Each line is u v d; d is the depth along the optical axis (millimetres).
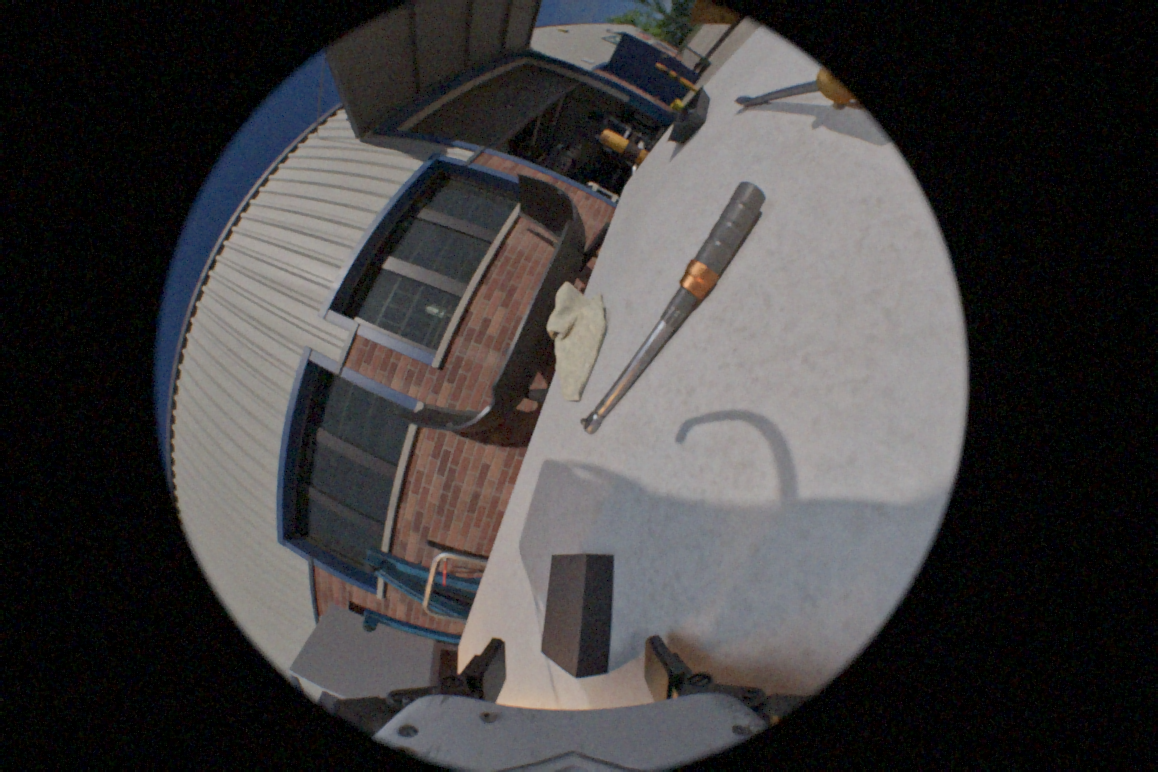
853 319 57
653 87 2863
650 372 219
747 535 78
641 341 257
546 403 580
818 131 54
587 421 279
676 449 151
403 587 1055
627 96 2732
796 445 74
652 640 70
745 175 142
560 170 3237
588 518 214
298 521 1165
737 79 143
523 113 2251
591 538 194
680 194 272
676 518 124
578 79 2578
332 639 606
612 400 247
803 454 70
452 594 1201
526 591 256
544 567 246
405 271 1636
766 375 103
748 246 135
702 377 152
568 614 126
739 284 139
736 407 117
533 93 2341
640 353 213
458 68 1518
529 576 270
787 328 95
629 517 163
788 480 72
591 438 283
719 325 150
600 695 74
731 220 126
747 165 139
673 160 341
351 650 626
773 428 89
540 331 1202
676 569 103
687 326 187
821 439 63
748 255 134
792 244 95
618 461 211
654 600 102
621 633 104
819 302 77
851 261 57
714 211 185
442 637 973
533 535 323
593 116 6027
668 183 331
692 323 182
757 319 118
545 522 304
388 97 1141
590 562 146
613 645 101
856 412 51
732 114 163
